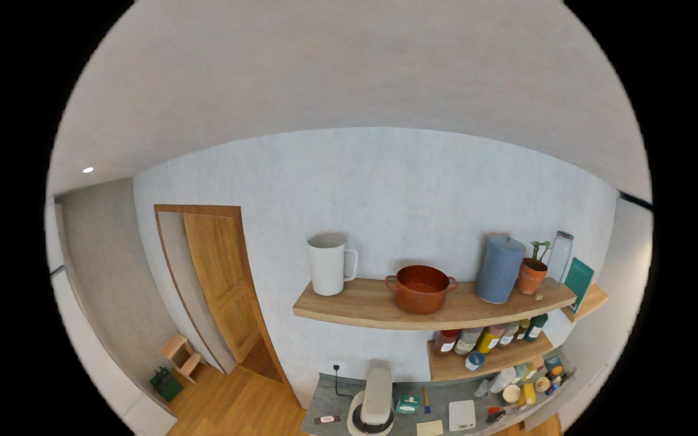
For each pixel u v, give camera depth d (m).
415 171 0.571
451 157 0.536
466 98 0.243
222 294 1.557
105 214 0.658
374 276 0.685
